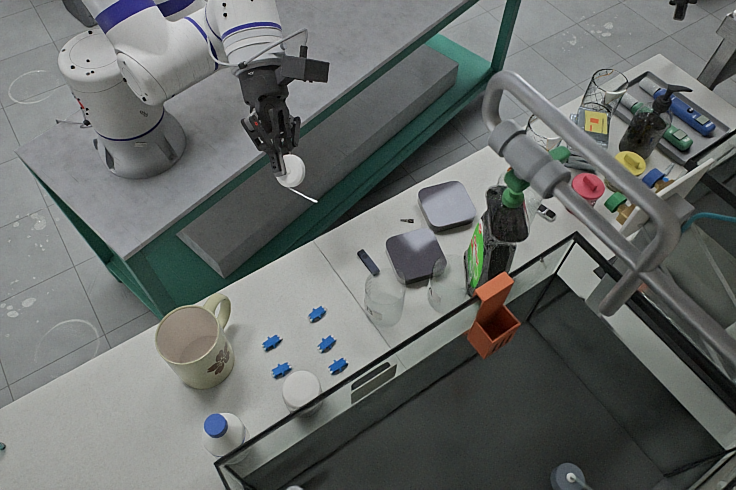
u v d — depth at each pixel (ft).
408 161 7.133
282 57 2.812
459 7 5.509
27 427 2.911
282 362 3.114
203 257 5.657
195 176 4.273
